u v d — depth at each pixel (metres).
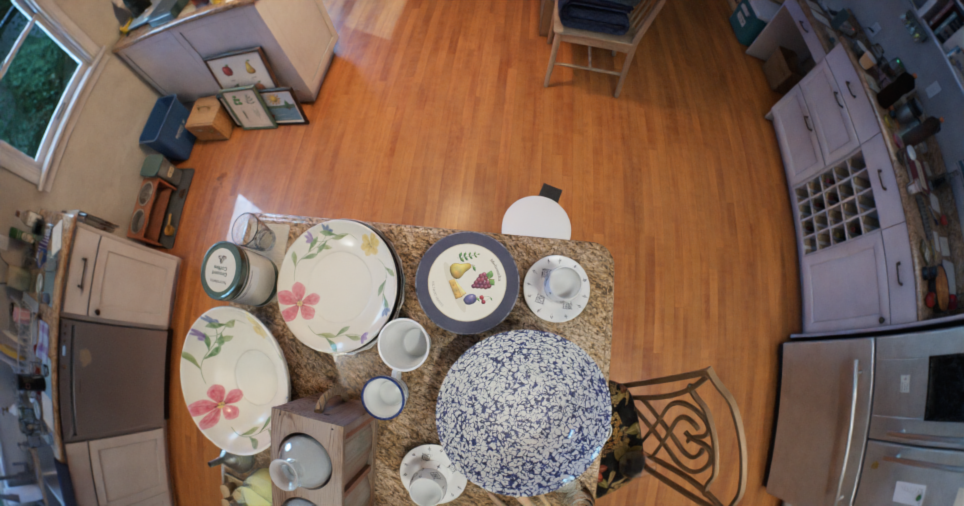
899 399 0.663
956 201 0.756
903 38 0.939
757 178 1.846
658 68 2.038
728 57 2.123
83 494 0.515
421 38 2.054
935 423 0.445
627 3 1.311
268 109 1.747
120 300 1.071
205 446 1.346
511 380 0.664
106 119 1.170
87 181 1.105
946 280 0.698
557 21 1.536
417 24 2.093
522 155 1.829
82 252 0.828
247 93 1.590
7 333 0.431
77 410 0.670
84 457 0.619
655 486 1.386
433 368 0.687
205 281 0.567
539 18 2.124
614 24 1.476
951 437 0.332
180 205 1.721
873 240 1.063
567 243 0.769
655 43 2.105
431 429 0.652
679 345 1.582
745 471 0.559
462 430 0.595
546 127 1.879
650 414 1.491
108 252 0.997
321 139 1.843
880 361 0.819
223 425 0.560
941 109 0.784
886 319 0.928
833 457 0.911
